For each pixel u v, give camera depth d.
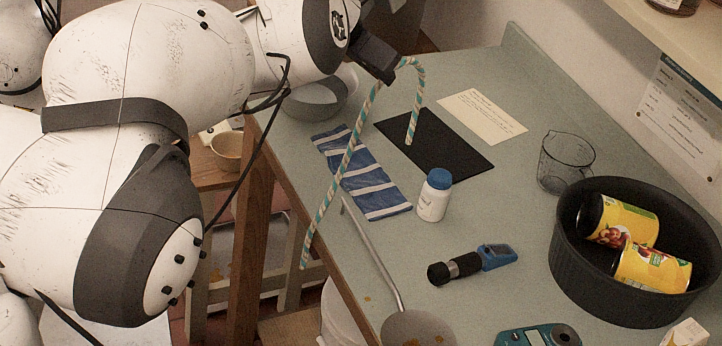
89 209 0.498
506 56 1.786
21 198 0.498
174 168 0.538
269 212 1.763
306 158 1.416
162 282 0.512
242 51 0.648
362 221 1.321
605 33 1.550
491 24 1.867
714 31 1.141
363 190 1.362
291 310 2.081
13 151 0.511
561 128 1.613
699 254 1.303
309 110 1.451
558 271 1.275
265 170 1.678
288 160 1.404
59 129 0.527
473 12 1.923
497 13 1.841
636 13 1.147
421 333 1.164
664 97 1.441
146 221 0.499
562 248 1.252
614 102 1.558
